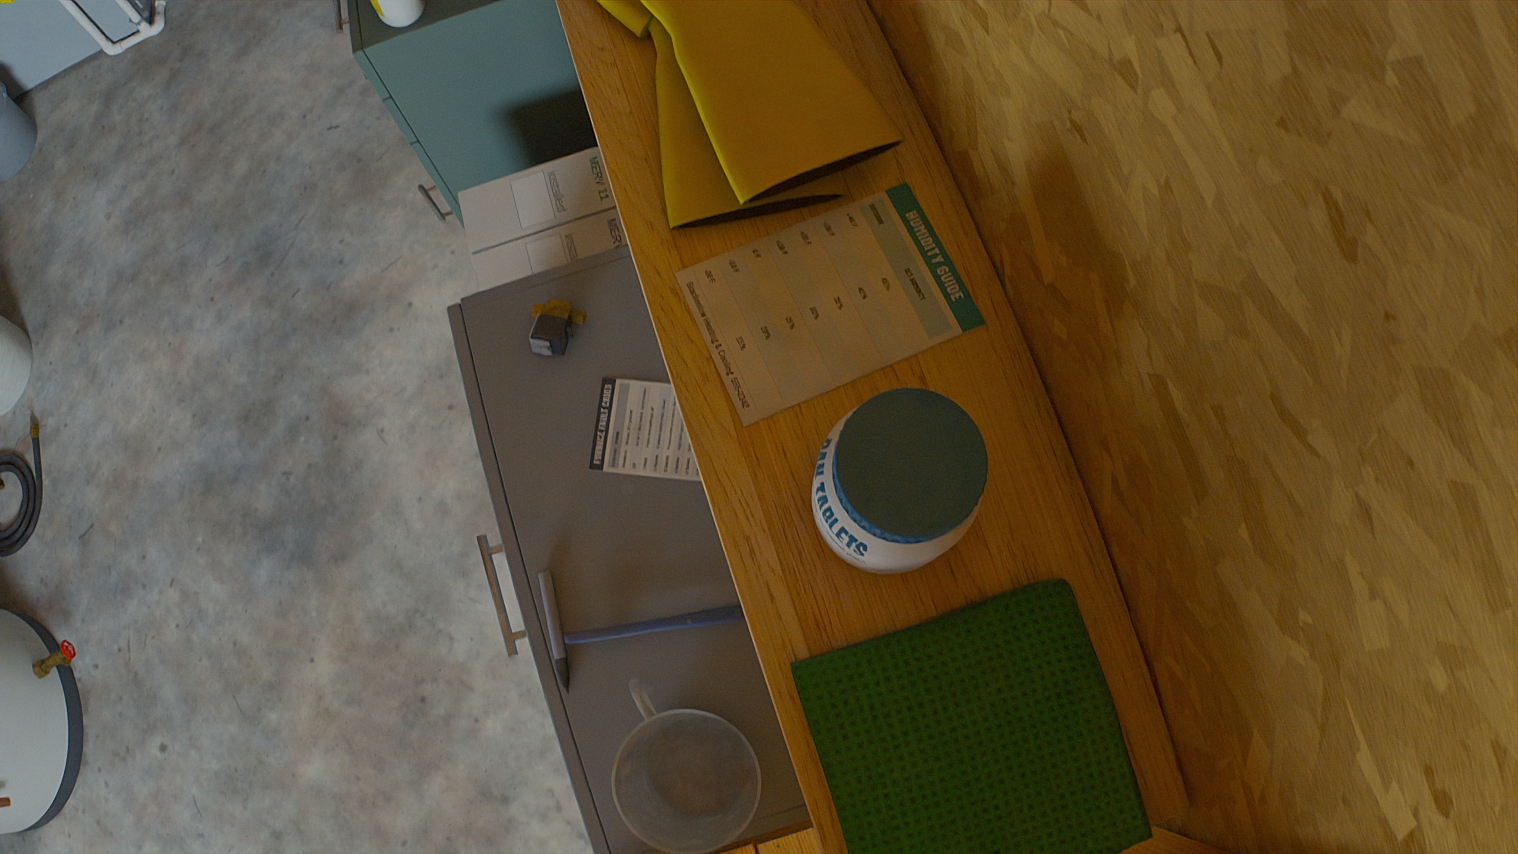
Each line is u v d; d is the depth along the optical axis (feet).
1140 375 1.305
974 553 1.601
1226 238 0.978
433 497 6.083
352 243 6.576
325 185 6.715
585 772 2.909
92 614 5.914
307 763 5.648
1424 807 0.821
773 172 1.637
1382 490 0.818
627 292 3.293
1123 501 1.495
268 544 6.025
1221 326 1.049
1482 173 0.569
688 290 1.729
